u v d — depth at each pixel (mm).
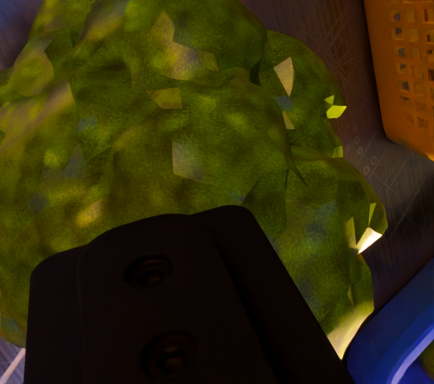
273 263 64
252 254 66
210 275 53
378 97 313
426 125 335
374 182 329
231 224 72
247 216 73
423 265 380
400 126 302
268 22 257
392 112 304
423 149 293
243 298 59
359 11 290
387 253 352
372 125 316
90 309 51
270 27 258
